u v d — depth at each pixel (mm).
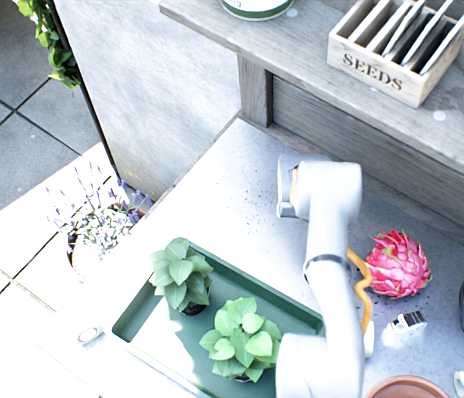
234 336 948
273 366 1000
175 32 1371
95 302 1146
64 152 2348
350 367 611
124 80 1688
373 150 1172
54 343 1116
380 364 1071
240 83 1237
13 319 2063
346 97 820
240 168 1259
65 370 1979
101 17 1518
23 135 2392
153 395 1066
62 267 2138
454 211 1158
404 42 791
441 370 1062
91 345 1111
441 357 1072
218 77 1398
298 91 1179
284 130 1297
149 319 1123
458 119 796
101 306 1142
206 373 1075
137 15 1414
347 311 629
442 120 797
